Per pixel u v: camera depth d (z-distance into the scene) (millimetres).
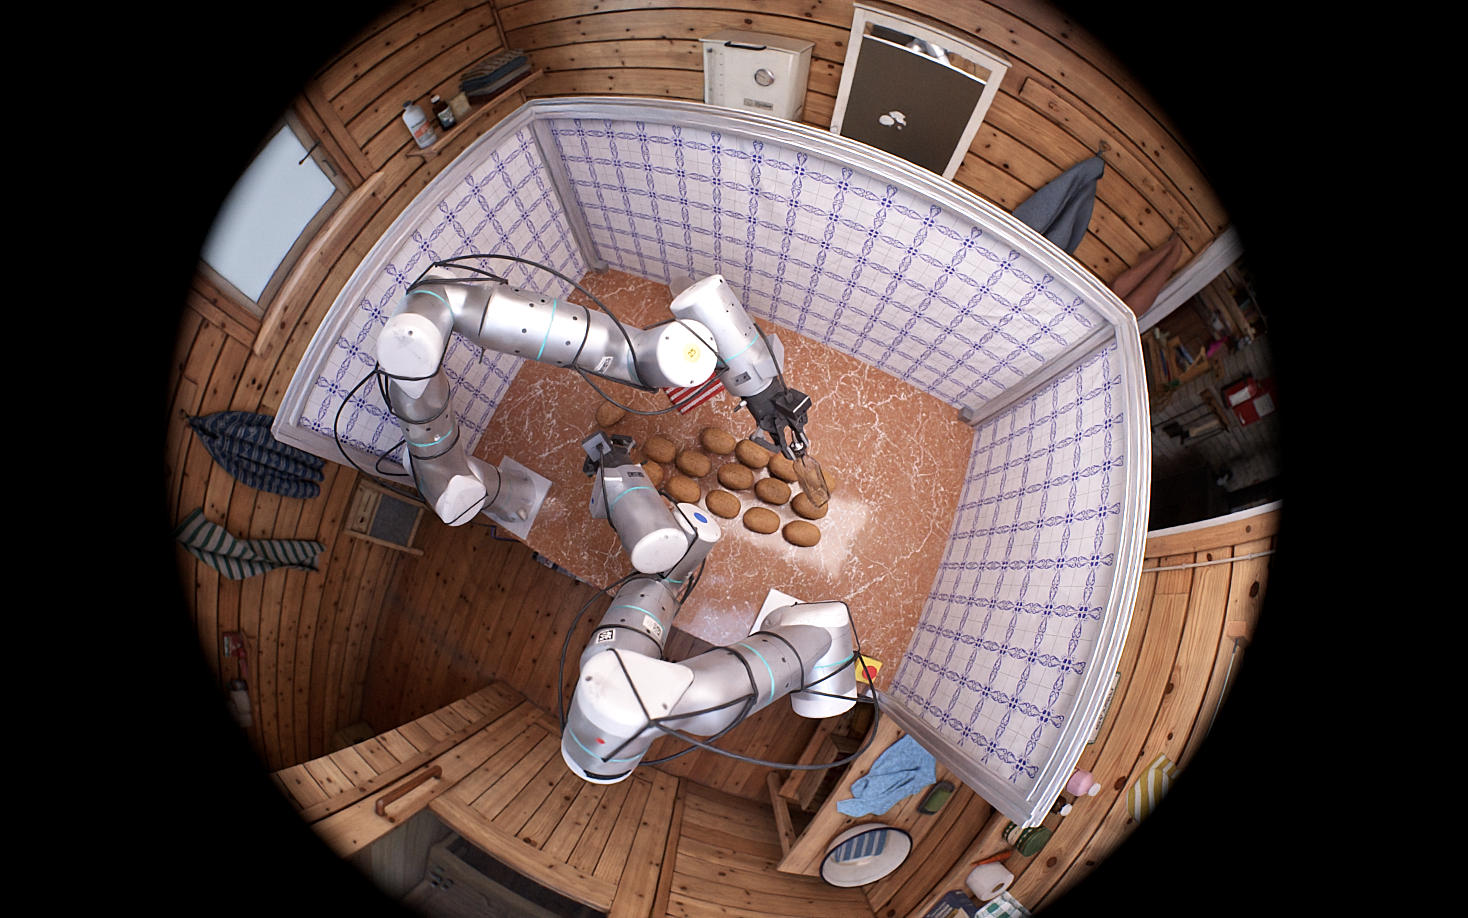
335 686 1229
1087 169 563
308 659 1035
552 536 1040
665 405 1141
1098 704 285
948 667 727
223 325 426
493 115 1113
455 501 640
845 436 1118
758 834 1158
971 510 969
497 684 1545
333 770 412
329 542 1209
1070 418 643
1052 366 713
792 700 591
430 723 958
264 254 520
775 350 619
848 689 557
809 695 557
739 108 935
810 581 1012
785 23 671
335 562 1262
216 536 472
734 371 619
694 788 1424
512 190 762
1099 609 388
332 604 1249
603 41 861
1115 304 458
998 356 838
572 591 1743
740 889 758
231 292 431
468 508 690
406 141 820
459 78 810
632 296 1244
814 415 1134
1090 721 279
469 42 696
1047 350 713
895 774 878
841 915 629
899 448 1109
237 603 600
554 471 1089
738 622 985
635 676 346
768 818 1313
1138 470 374
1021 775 341
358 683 1445
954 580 900
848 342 1129
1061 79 403
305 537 1048
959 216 531
